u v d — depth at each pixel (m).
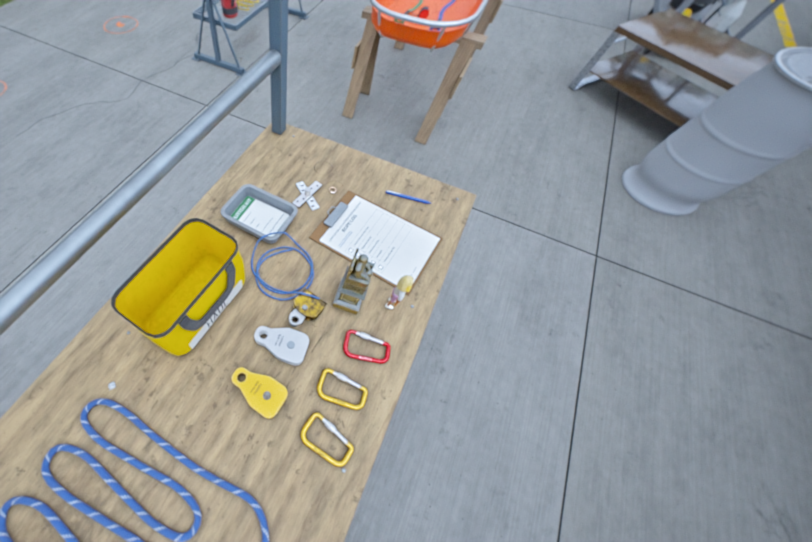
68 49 2.918
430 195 0.950
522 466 1.367
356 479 0.612
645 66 2.501
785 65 1.480
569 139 2.344
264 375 0.675
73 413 0.667
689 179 1.823
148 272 0.670
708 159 1.727
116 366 0.713
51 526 0.578
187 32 3.060
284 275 0.822
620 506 1.301
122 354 0.726
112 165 2.218
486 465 1.369
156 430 0.652
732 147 1.639
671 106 2.266
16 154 2.270
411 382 1.531
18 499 0.587
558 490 1.326
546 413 1.466
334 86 2.652
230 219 0.857
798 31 3.069
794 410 1.472
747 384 1.527
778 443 1.408
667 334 1.644
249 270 0.829
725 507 1.299
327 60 2.834
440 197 0.947
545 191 2.105
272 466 0.622
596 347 1.612
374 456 0.630
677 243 1.910
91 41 2.983
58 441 0.642
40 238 1.927
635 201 2.065
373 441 0.642
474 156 2.260
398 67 2.782
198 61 2.820
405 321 0.763
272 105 0.994
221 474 0.616
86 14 3.226
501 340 1.629
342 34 3.043
